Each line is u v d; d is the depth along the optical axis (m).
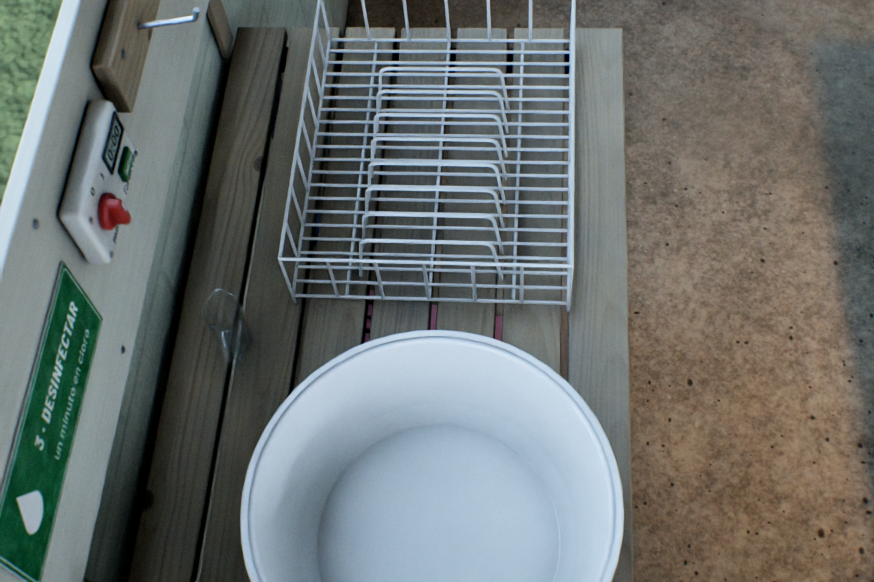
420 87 1.509
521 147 1.470
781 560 1.912
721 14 2.510
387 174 1.444
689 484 1.990
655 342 2.129
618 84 1.509
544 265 1.258
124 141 1.075
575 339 1.329
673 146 2.346
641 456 2.022
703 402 2.063
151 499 1.272
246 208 1.457
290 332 1.363
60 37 1.006
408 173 1.440
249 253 1.436
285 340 1.358
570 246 1.269
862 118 2.343
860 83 2.388
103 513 1.193
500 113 1.500
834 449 2.000
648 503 1.978
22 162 0.940
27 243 0.932
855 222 2.223
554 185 1.437
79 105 1.030
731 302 2.158
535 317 1.347
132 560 1.239
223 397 1.332
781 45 2.454
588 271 1.372
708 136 2.351
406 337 1.179
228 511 1.258
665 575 1.915
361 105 1.525
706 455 2.013
